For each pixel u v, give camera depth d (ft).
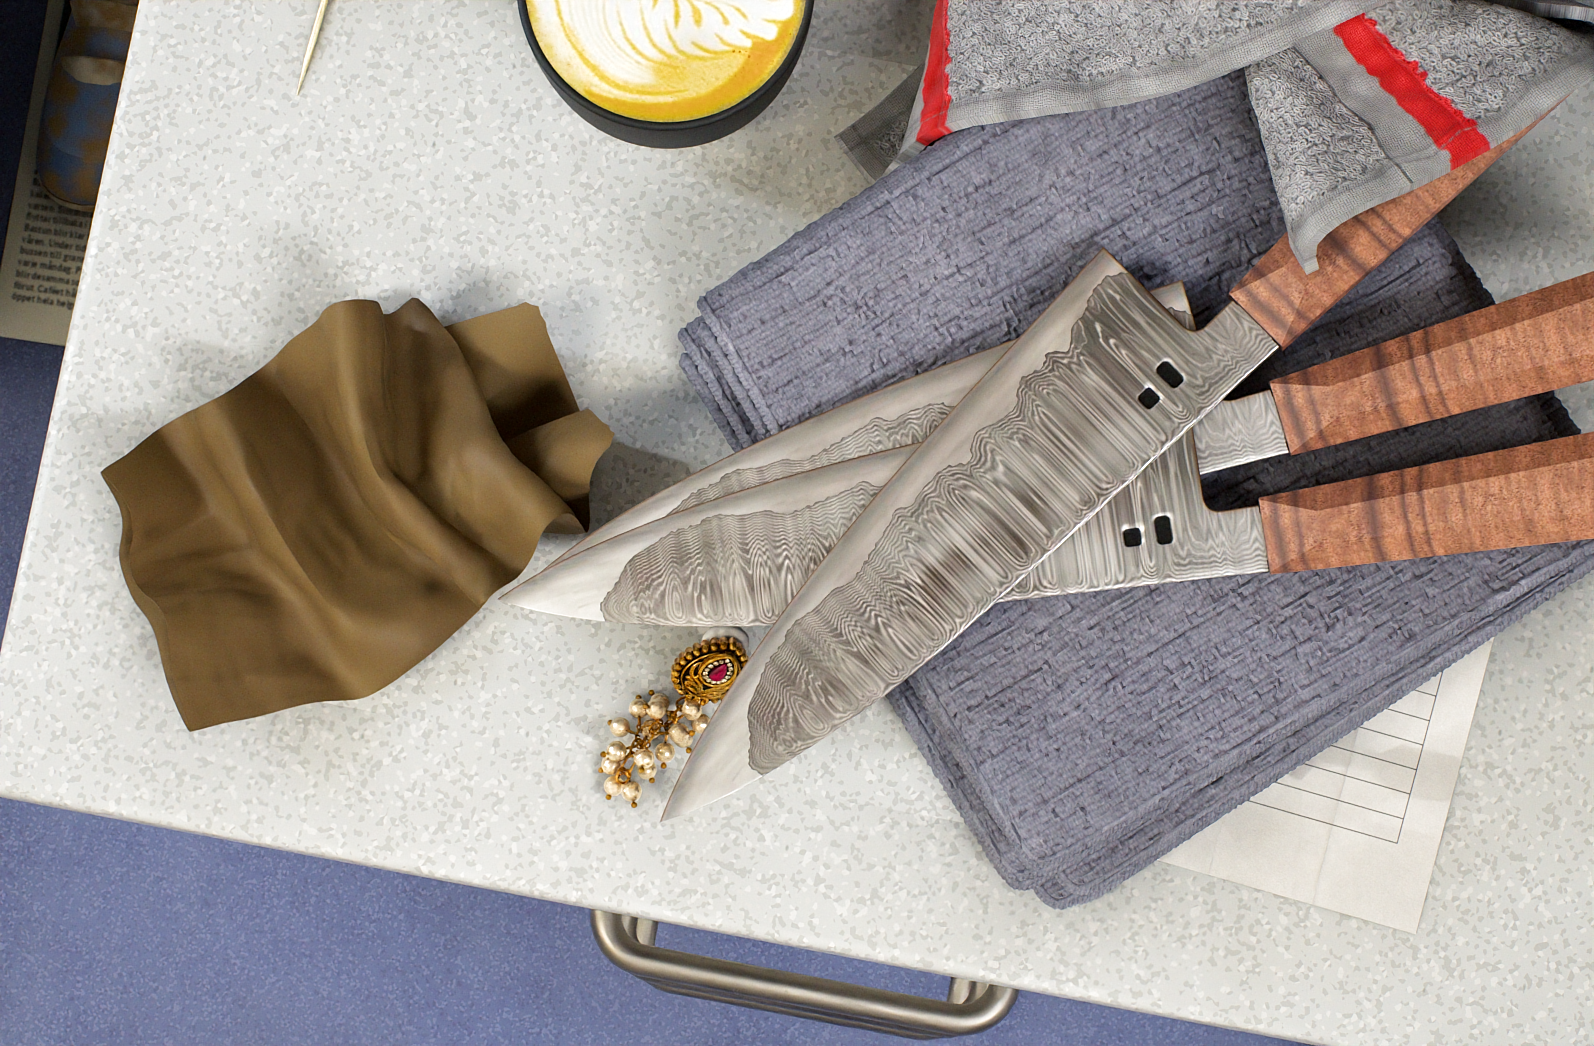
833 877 4.013
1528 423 3.891
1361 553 3.819
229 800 4.022
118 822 6.639
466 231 4.098
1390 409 3.826
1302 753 3.916
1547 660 4.042
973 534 3.853
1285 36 3.814
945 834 4.018
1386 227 3.828
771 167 4.107
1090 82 3.886
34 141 6.782
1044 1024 6.597
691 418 4.073
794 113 4.114
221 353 4.081
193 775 4.025
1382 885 4.009
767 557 3.888
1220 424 3.863
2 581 6.691
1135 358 3.859
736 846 4.017
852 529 3.868
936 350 3.917
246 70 4.120
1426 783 4.022
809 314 3.905
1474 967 4.001
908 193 3.906
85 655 4.041
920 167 3.915
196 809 4.021
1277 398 3.851
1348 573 3.900
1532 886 4.012
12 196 6.776
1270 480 3.906
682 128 3.921
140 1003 6.600
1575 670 4.040
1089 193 3.924
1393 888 4.009
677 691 4.037
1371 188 3.770
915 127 3.967
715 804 4.022
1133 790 3.880
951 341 3.916
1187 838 3.926
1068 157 3.914
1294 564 3.828
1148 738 3.885
